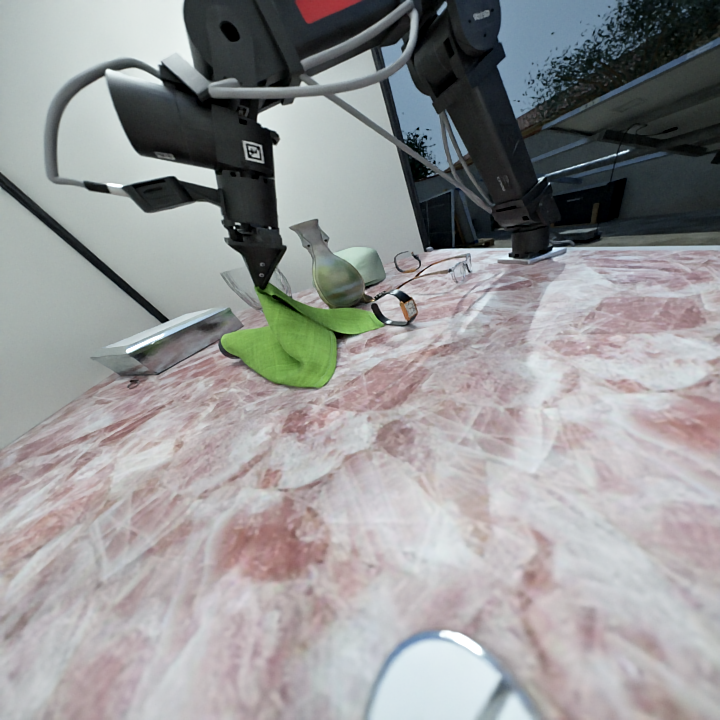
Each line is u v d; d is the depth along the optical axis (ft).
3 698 0.356
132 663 0.352
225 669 0.322
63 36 1.640
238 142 0.722
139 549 0.508
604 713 0.230
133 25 1.685
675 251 1.102
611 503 0.368
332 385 0.874
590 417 0.500
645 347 0.631
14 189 1.914
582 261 1.305
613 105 4.712
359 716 0.264
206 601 0.395
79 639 0.396
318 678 0.295
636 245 8.158
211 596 0.400
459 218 14.199
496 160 1.154
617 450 0.431
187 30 0.598
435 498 0.441
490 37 0.841
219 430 0.814
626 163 7.374
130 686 0.332
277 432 0.724
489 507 0.406
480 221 20.300
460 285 1.501
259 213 0.861
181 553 0.477
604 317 0.797
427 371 0.795
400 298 1.040
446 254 2.554
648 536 0.326
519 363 0.708
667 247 1.187
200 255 2.520
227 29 0.644
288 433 0.707
